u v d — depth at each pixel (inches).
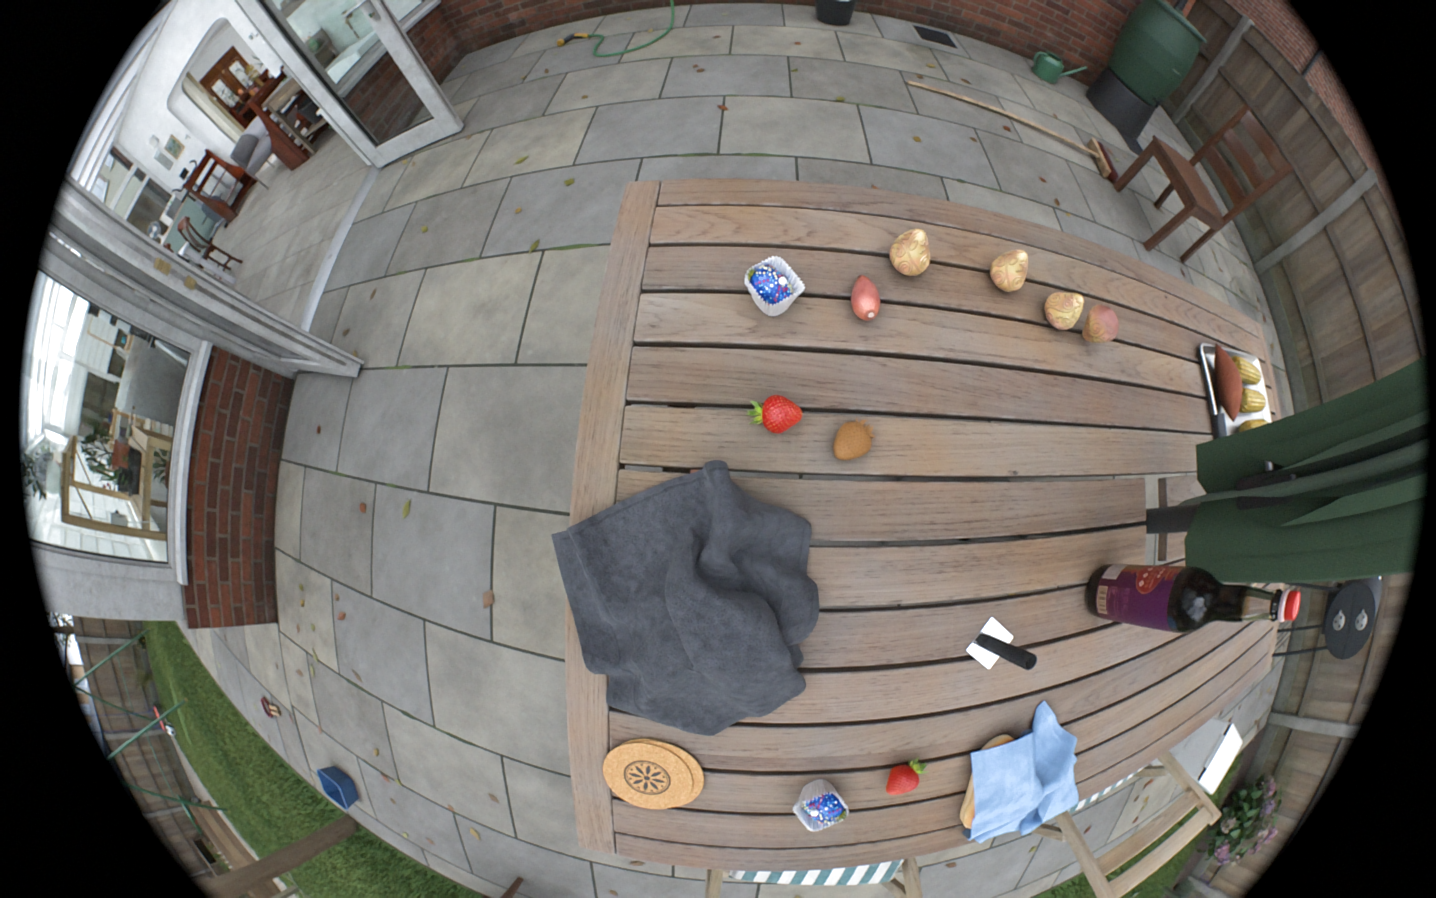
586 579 15.58
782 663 12.63
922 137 56.03
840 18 64.06
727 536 13.90
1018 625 14.19
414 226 57.90
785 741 13.83
